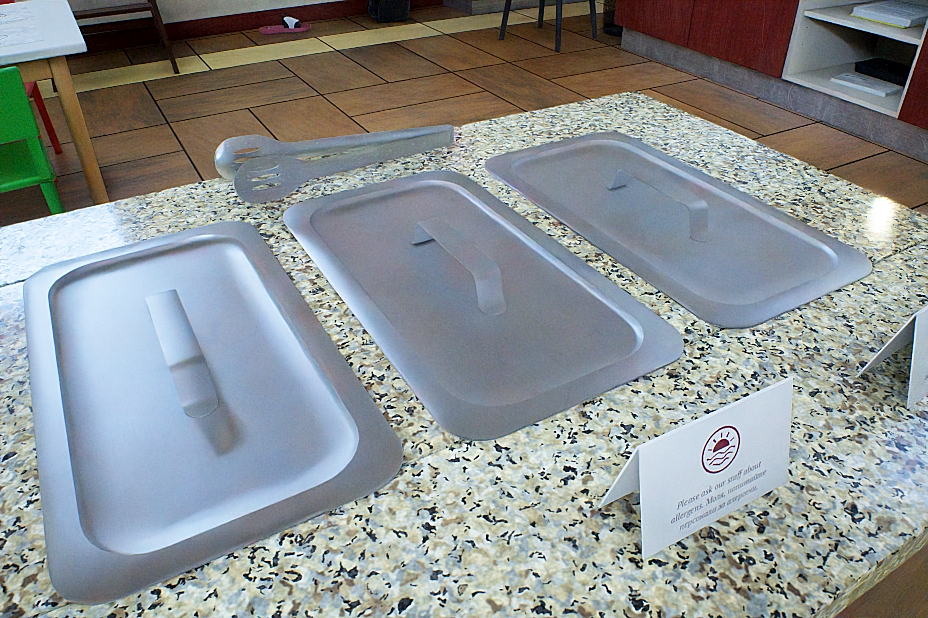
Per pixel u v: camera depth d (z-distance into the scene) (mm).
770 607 294
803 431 381
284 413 396
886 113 2347
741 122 2570
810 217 588
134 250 537
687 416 391
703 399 403
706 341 448
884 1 2526
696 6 2894
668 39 3085
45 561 312
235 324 466
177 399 405
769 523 331
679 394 406
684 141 726
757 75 2783
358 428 380
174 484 353
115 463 364
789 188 635
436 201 615
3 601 295
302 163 613
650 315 466
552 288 501
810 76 2634
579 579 307
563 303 486
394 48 3397
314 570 311
